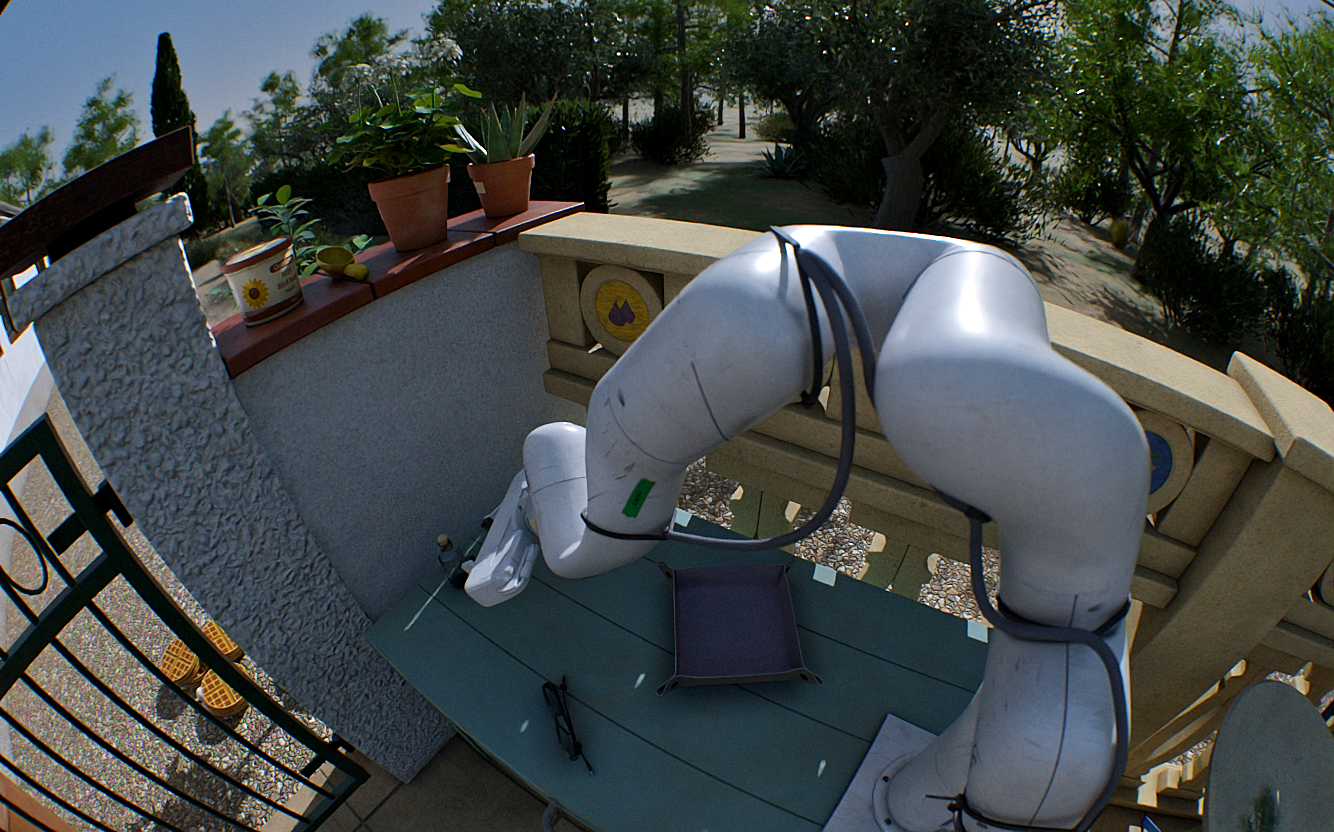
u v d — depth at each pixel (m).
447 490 0.848
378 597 0.761
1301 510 0.272
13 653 0.198
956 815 0.268
